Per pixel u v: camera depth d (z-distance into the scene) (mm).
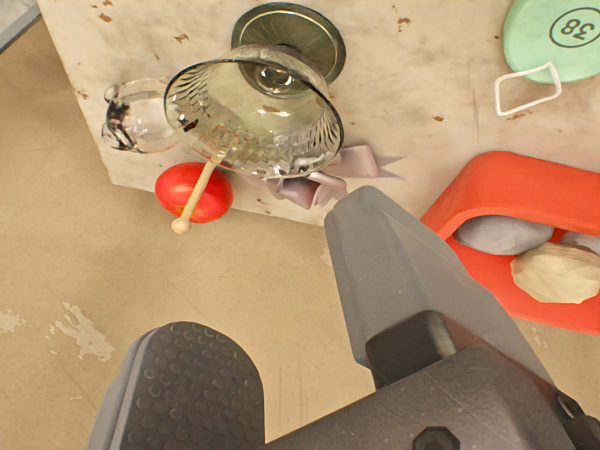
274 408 416
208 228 520
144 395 104
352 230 84
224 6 278
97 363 421
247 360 136
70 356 422
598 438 55
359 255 77
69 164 551
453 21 260
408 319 60
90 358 423
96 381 412
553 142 324
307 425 53
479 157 338
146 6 288
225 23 288
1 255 473
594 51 243
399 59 288
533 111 304
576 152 328
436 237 109
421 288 65
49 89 621
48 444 380
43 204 514
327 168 389
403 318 62
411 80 300
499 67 280
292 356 446
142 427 98
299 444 52
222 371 125
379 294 68
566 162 339
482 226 355
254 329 457
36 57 656
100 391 408
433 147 350
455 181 362
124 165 450
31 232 492
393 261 71
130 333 441
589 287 331
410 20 264
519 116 310
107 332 439
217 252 503
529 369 75
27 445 378
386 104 322
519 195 303
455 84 296
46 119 589
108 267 478
